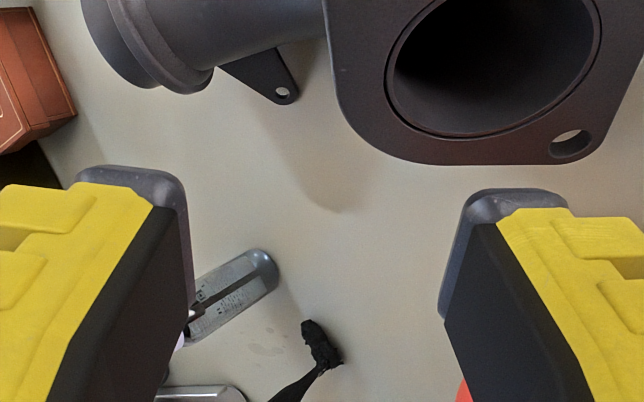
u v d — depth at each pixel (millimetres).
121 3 176
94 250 53
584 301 52
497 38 165
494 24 167
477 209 65
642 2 119
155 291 57
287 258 286
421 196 224
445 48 175
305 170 257
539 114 148
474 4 174
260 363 334
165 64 192
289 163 262
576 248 58
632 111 168
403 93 147
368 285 259
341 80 132
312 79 236
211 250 324
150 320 57
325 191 254
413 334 252
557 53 145
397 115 145
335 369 294
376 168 232
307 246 274
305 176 258
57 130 384
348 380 291
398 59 165
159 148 320
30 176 394
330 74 230
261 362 333
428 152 157
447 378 249
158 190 62
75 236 54
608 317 50
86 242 53
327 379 301
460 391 178
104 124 346
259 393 346
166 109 303
